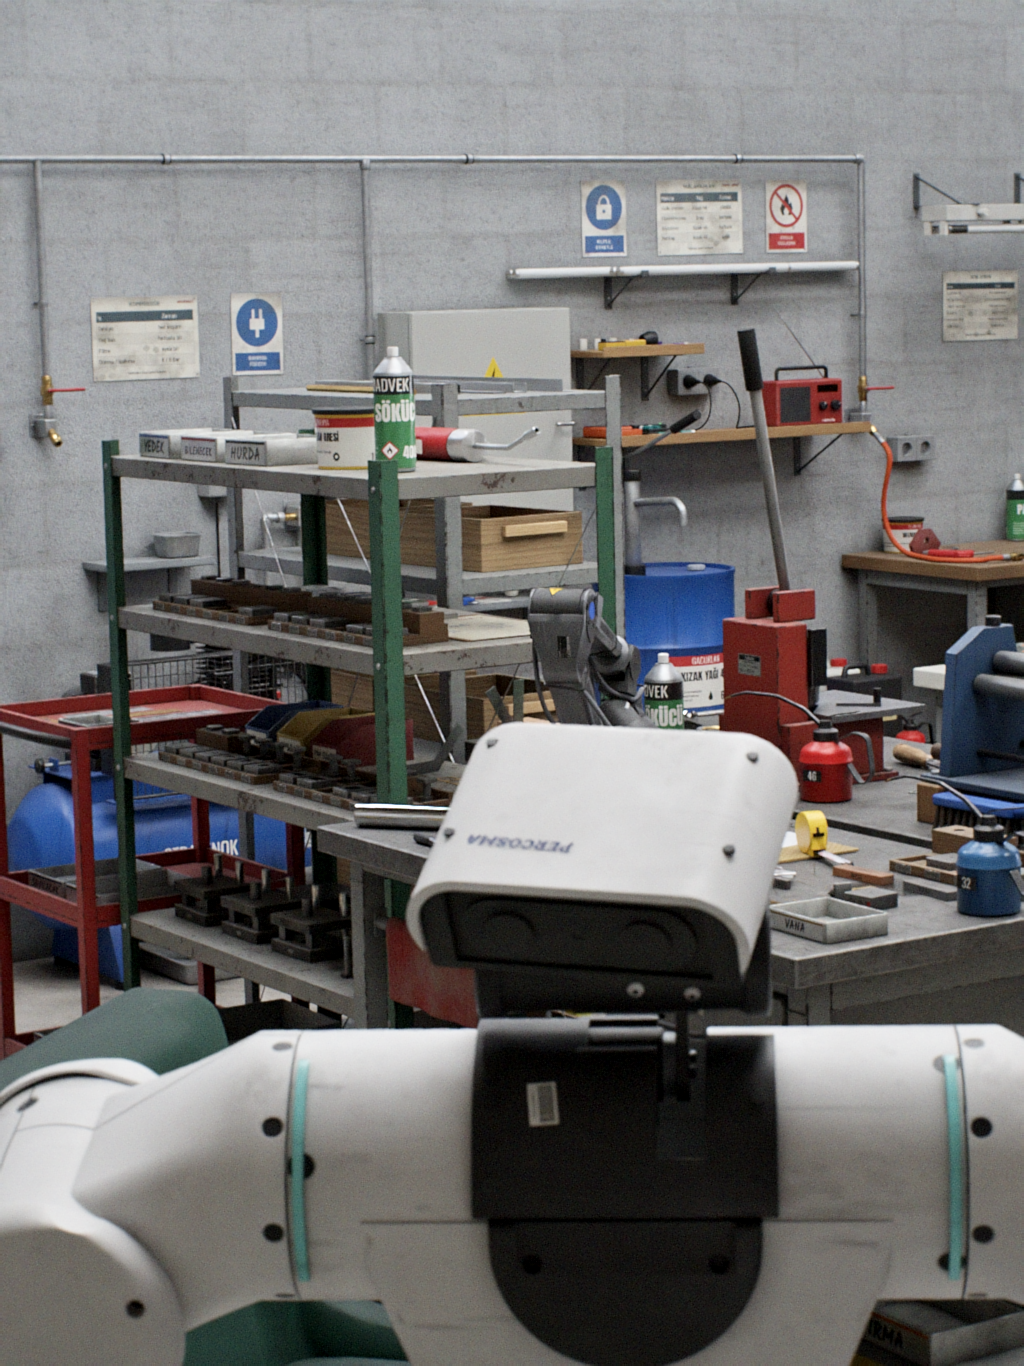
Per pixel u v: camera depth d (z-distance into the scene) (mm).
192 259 7869
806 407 8773
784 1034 1164
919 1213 1122
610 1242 1125
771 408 8739
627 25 8530
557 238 8471
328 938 5436
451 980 4618
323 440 5118
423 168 8216
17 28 7549
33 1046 3300
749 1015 1147
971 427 9356
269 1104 1145
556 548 5891
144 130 7761
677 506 8209
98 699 6242
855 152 9011
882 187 9078
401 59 8148
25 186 7600
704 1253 1123
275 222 7989
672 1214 1123
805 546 9048
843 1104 1130
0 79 7538
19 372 7638
